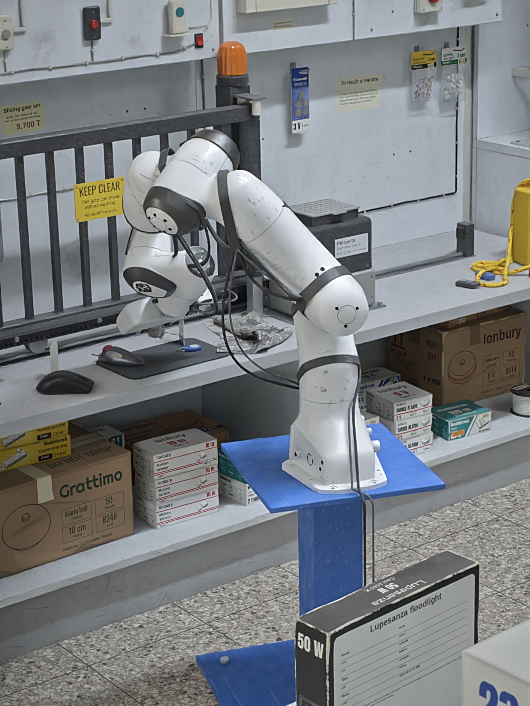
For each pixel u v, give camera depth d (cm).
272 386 401.7
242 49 386.8
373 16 417.2
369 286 395.9
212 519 378.6
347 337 311.5
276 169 425.3
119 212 371.9
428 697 171.7
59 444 361.8
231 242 297.5
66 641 357.6
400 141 448.8
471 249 440.8
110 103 390.7
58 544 358.6
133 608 367.6
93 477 360.5
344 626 160.3
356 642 162.0
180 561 372.6
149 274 332.9
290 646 350.5
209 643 355.3
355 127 438.0
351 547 319.3
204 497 379.2
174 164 298.8
